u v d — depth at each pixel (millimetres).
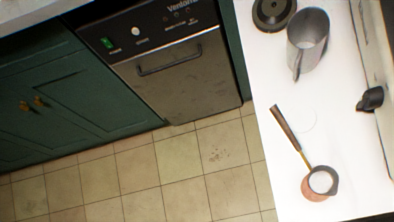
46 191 1746
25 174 1791
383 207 466
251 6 537
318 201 481
